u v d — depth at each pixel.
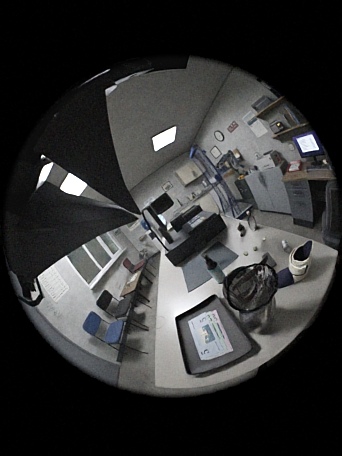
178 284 0.474
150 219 3.816
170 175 3.587
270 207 1.437
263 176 1.201
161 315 0.339
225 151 2.053
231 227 0.589
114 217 0.052
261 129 0.772
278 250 0.233
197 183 3.696
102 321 0.961
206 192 3.201
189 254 0.643
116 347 0.680
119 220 0.057
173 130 1.642
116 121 0.739
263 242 0.319
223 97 0.701
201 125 1.894
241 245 0.410
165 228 0.606
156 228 3.887
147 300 1.762
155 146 1.931
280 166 0.778
